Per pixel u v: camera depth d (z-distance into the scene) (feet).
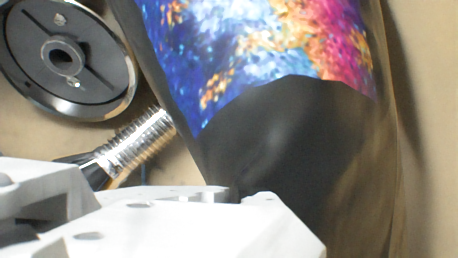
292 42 0.831
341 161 0.804
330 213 0.792
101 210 0.539
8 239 0.377
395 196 0.910
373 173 0.853
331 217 0.794
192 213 0.532
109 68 1.127
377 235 0.866
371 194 0.850
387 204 0.887
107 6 1.075
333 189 0.794
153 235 0.488
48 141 1.200
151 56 0.891
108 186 1.101
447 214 1.043
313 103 0.798
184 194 0.716
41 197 0.569
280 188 0.763
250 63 0.822
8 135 1.219
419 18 1.084
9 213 0.530
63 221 0.571
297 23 0.844
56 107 1.176
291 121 0.782
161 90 0.882
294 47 0.829
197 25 0.856
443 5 1.077
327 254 0.792
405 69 1.080
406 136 1.069
